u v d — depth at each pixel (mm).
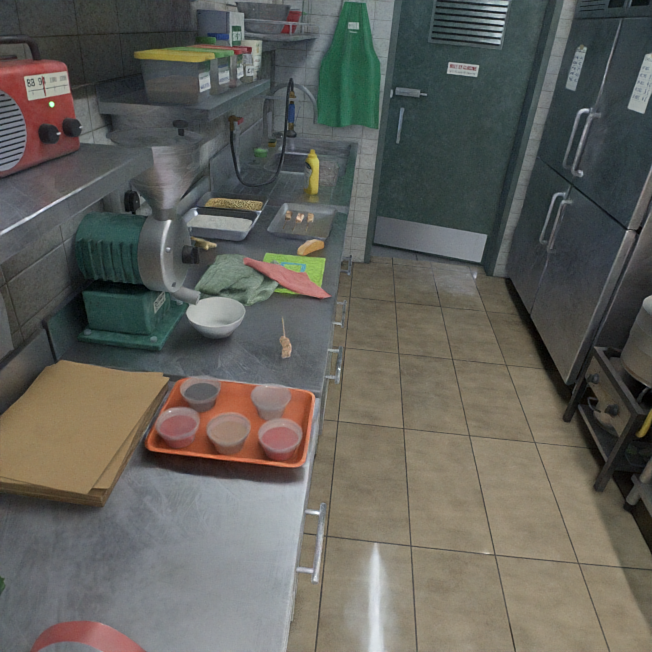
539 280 2841
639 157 1909
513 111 3255
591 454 2166
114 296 1090
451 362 2703
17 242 481
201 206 1824
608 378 1990
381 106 3155
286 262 1565
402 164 3645
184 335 1184
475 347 2848
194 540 736
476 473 2031
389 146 3609
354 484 1941
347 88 3072
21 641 594
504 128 3323
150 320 1132
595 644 1462
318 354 1156
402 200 3779
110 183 655
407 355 2731
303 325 1260
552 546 1754
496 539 1767
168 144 913
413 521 1812
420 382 2531
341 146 3232
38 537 718
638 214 1922
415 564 1663
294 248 1674
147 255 1020
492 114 3303
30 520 741
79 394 942
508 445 2183
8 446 818
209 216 1787
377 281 3488
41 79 621
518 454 2139
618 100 2110
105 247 1032
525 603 1565
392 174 3704
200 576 689
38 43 904
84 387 960
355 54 2970
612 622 1523
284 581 692
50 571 675
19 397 944
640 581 1650
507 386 2552
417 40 3216
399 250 3998
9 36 592
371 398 2397
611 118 2160
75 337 1129
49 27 929
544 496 1949
